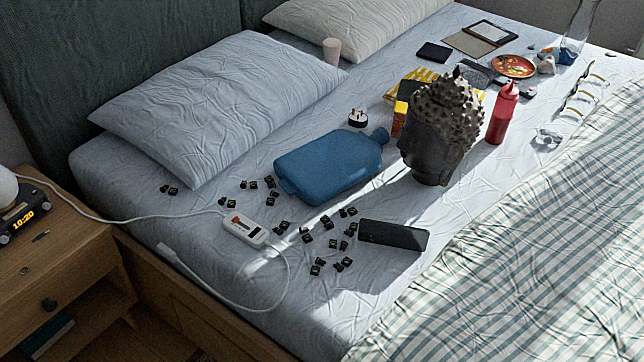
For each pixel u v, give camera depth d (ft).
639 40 8.513
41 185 4.468
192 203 4.207
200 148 4.218
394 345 3.039
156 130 4.364
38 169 4.906
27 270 3.831
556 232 3.752
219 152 4.247
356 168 4.301
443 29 6.378
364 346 3.124
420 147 4.016
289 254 3.854
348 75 5.283
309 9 5.927
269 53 5.119
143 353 5.199
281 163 4.332
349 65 5.736
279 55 5.122
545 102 5.310
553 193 3.923
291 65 5.010
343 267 3.732
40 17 4.027
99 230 4.118
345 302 3.567
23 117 4.301
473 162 4.621
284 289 3.607
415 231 3.740
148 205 4.205
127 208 4.325
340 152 4.426
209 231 4.000
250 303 3.830
